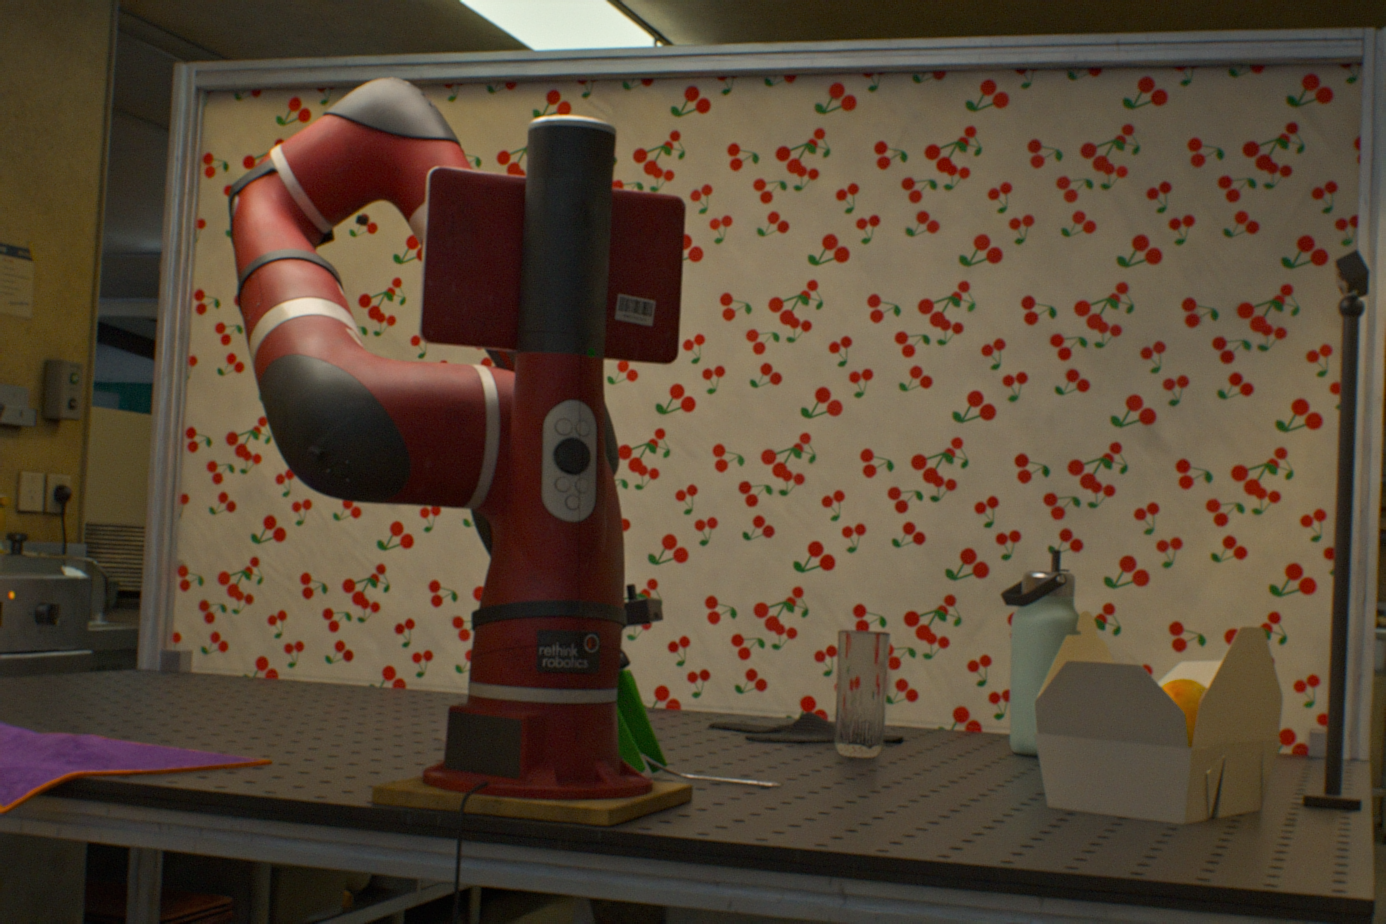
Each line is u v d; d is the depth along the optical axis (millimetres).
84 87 4618
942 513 2965
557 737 1815
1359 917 1536
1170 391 2874
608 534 1881
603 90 3163
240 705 2749
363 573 3245
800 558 3027
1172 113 2893
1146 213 2897
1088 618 2137
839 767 2334
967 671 2941
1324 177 2824
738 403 3069
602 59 3133
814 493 3025
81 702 2663
